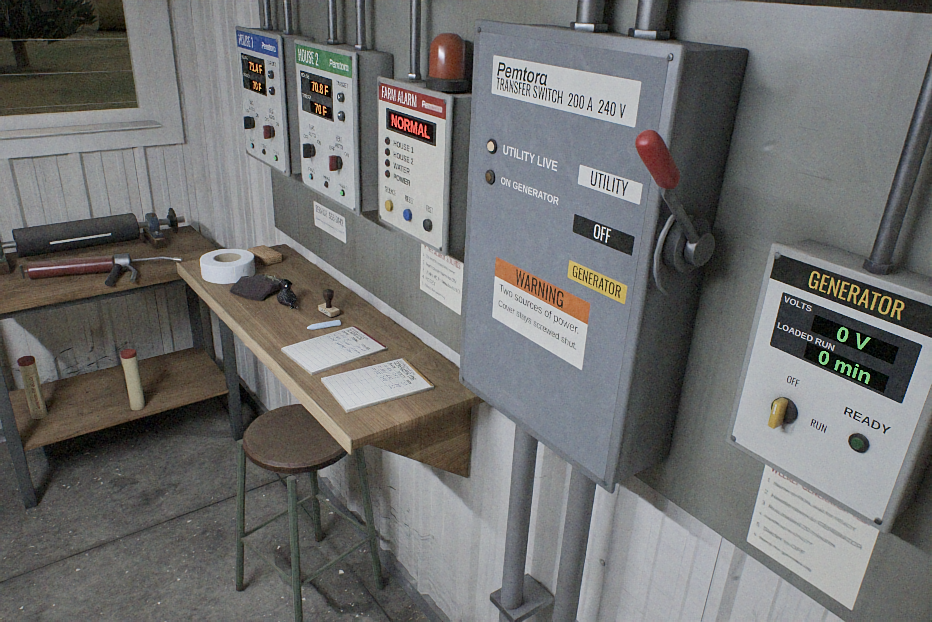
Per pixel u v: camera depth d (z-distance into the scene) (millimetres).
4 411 2411
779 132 950
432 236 1507
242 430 2998
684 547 1309
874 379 840
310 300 2066
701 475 1189
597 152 1013
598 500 1472
